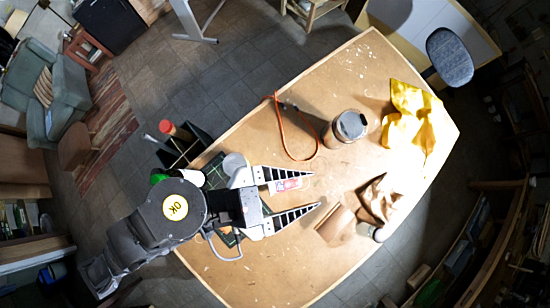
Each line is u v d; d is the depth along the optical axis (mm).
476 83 1602
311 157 671
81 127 1168
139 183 1368
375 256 1328
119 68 1527
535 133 889
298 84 710
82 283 1137
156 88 1494
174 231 138
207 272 599
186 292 1240
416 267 1305
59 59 912
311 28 1617
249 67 1534
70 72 1063
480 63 924
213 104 1480
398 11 1172
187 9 1113
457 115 1544
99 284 169
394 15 1237
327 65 727
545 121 698
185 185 158
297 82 711
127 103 1466
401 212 647
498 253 596
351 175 665
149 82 1503
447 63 814
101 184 1348
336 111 698
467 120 1543
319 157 672
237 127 681
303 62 1553
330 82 716
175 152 1086
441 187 1423
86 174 1348
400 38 1408
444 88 1585
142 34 1593
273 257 616
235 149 669
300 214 276
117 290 1182
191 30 1390
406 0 1025
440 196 1410
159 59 1540
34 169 1089
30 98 838
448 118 716
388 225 588
